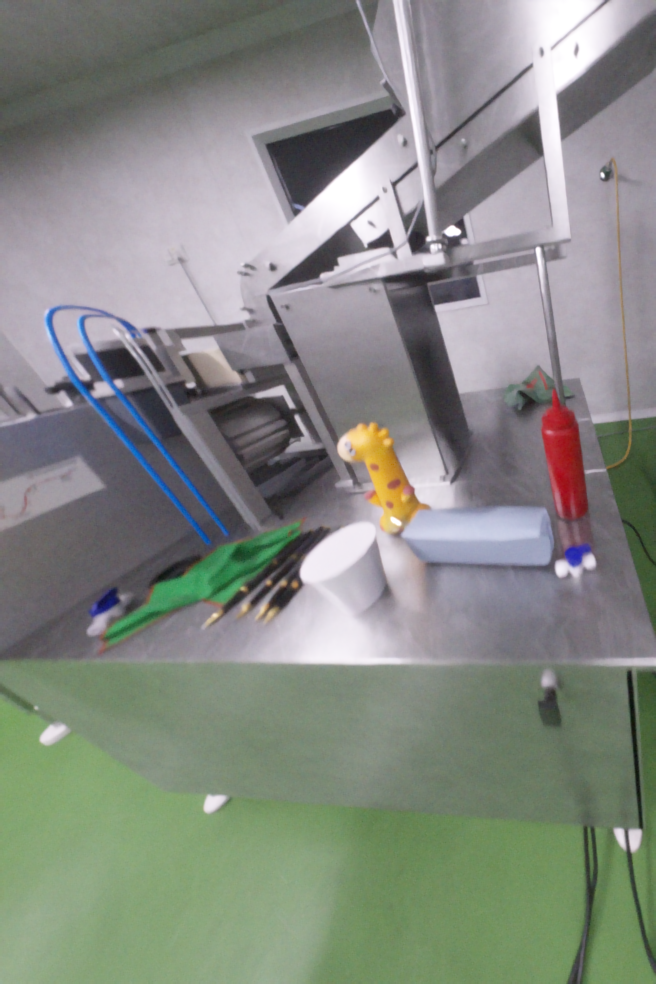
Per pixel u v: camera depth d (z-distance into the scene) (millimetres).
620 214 1561
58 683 381
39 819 599
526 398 860
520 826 496
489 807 424
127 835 558
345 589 282
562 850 468
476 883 453
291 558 387
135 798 605
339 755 396
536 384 918
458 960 401
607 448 1645
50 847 560
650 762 540
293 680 325
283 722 370
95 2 1195
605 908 419
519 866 461
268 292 401
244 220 1728
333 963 413
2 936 476
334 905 455
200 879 498
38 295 2026
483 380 1995
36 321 2106
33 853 556
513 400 840
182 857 523
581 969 378
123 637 322
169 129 1582
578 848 468
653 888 427
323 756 402
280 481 636
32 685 391
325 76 1441
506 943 407
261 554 407
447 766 380
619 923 407
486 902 437
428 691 309
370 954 415
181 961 432
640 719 595
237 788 486
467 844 488
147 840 548
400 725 346
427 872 469
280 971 413
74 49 1351
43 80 1464
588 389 1958
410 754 376
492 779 385
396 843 500
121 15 1253
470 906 436
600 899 425
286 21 1367
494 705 309
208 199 1700
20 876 532
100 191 1732
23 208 1807
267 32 1392
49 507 371
